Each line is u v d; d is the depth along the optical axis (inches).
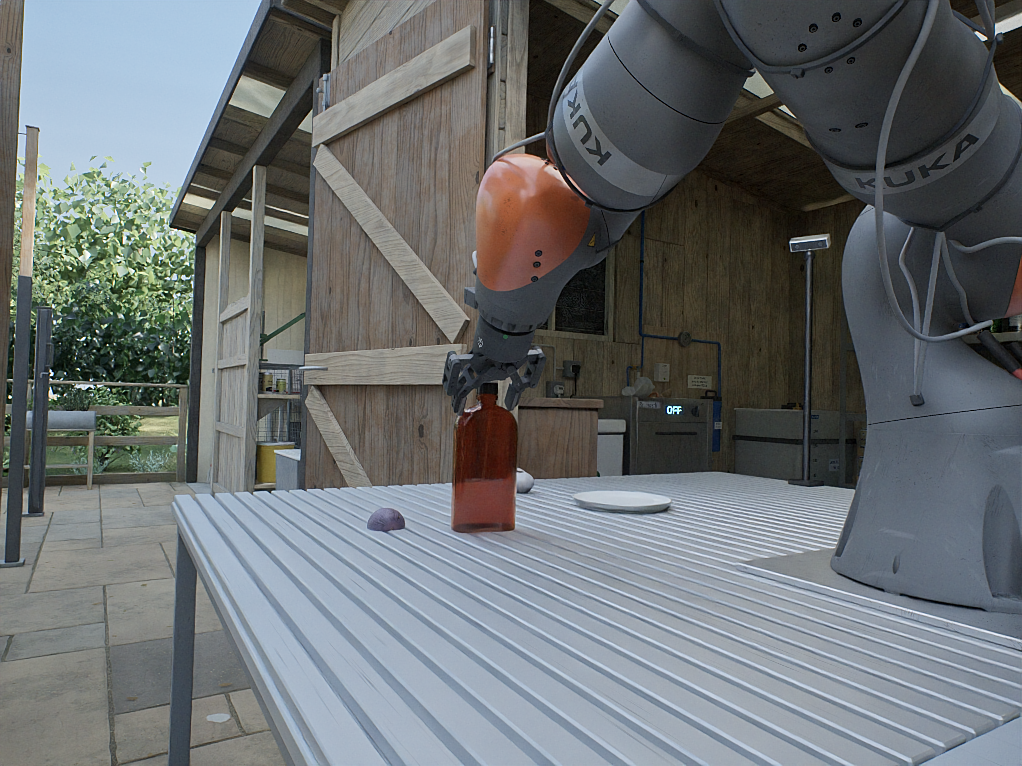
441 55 67.91
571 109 22.90
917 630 22.35
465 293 36.68
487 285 30.77
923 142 20.23
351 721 15.01
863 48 15.67
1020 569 23.88
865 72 16.28
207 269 272.69
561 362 134.68
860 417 138.36
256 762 65.41
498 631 21.15
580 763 13.51
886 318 27.79
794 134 135.83
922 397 26.20
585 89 22.16
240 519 39.19
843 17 15.15
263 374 175.43
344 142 82.91
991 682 18.17
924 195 22.29
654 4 20.39
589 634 21.27
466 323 64.19
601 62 21.68
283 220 242.60
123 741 68.64
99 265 798.88
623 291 143.68
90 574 130.97
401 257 71.74
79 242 825.78
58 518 187.07
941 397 25.89
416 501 47.72
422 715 16.01
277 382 183.91
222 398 213.66
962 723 15.71
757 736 14.82
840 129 18.97
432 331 68.55
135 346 451.52
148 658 90.16
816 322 167.70
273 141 156.91
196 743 68.60
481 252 30.03
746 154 151.00
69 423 239.53
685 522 42.04
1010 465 24.56
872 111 17.85
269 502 45.50
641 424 115.44
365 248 78.45
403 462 71.35
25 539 159.61
